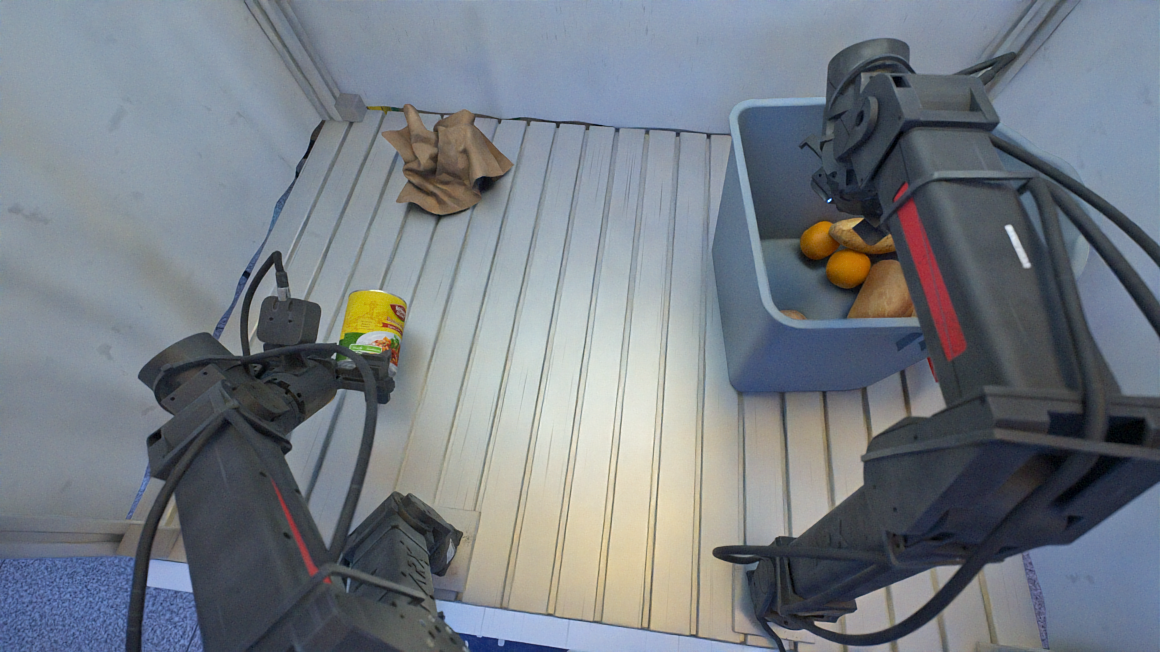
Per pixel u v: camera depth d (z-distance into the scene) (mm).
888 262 673
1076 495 248
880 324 435
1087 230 242
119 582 1286
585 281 765
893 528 267
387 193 850
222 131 719
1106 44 559
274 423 388
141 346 636
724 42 737
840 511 361
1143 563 464
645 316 736
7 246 486
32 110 495
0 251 481
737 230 571
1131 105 523
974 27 677
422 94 898
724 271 673
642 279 764
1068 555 539
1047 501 211
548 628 570
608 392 687
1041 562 572
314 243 808
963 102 312
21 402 512
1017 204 268
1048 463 250
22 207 495
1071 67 603
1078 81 589
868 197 437
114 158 575
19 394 509
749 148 612
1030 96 662
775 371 585
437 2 739
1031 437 196
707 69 781
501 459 651
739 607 561
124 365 612
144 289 630
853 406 670
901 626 274
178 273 669
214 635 233
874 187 347
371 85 900
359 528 490
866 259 698
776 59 758
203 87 677
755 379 618
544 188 862
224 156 731
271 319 469
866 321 437
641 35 741
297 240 817
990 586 575
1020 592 572
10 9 469
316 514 627
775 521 610
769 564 475
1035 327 227
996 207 267
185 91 655
